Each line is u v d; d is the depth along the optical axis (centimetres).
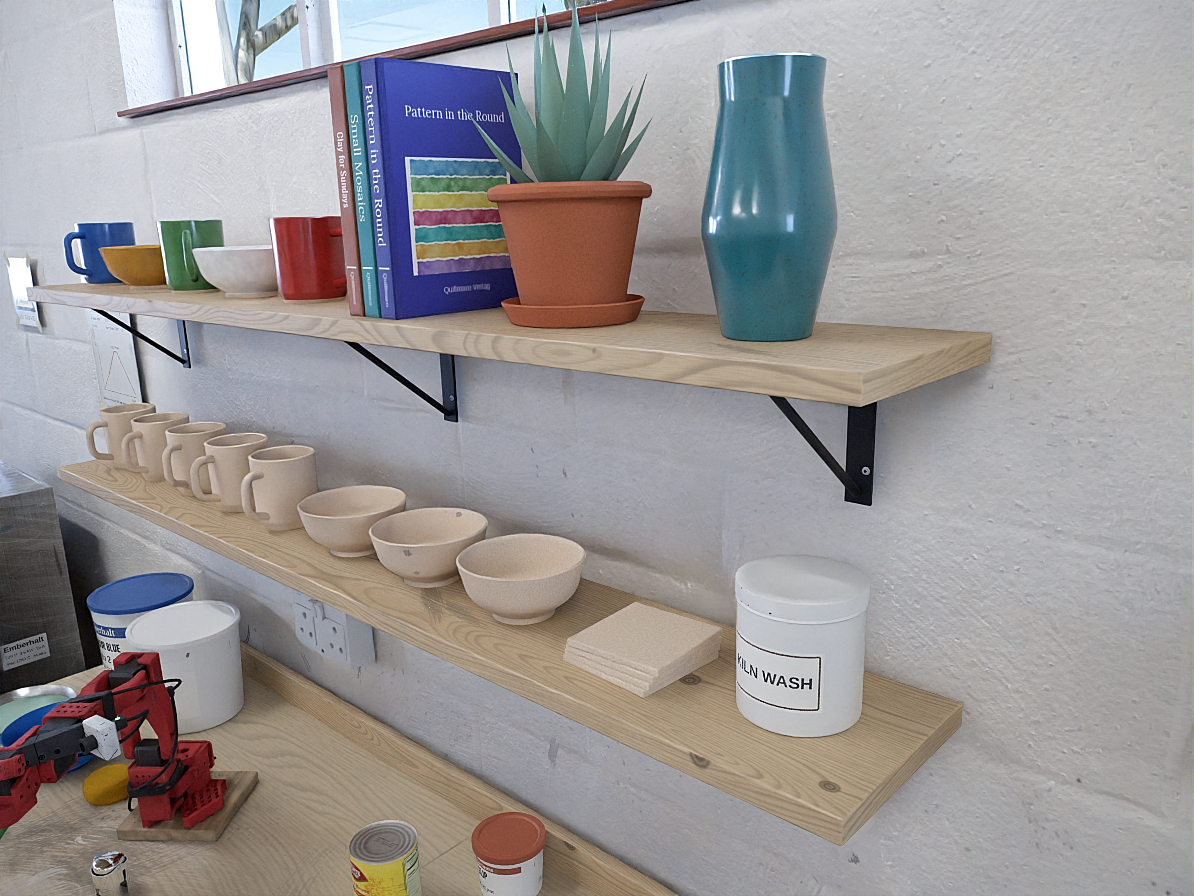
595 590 100.7
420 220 88.2
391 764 138.2
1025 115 65.4
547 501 108.1
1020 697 74.3
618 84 88.8
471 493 117.5
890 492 78.4
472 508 118.0
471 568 96.6
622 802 110.0
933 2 68.0
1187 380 62.0
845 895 90.4
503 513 114.0
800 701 70.9
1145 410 64.1
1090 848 73.0
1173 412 63.0
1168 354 62.5
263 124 132.6
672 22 83.9
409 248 87.8
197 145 146.9
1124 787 70.3
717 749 70.6
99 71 165.4
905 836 84.3
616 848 112.4
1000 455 71.4
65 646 208.0
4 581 197.0
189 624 150.7
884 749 70.0
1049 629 71.7
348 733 145.4
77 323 197.7
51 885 115.4
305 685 152.6
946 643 77.6
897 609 80.0
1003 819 77.5
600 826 113.6
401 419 124.4
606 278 78.5
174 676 145.2
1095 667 69.9
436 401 112.2
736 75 63.3
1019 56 64.9
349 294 92.3
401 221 86.7
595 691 79.6
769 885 96.7
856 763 68.3
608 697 78.5
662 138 86.5
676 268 88.8
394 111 84.4
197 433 136.8
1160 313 62.3
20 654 201.4
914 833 83.4
